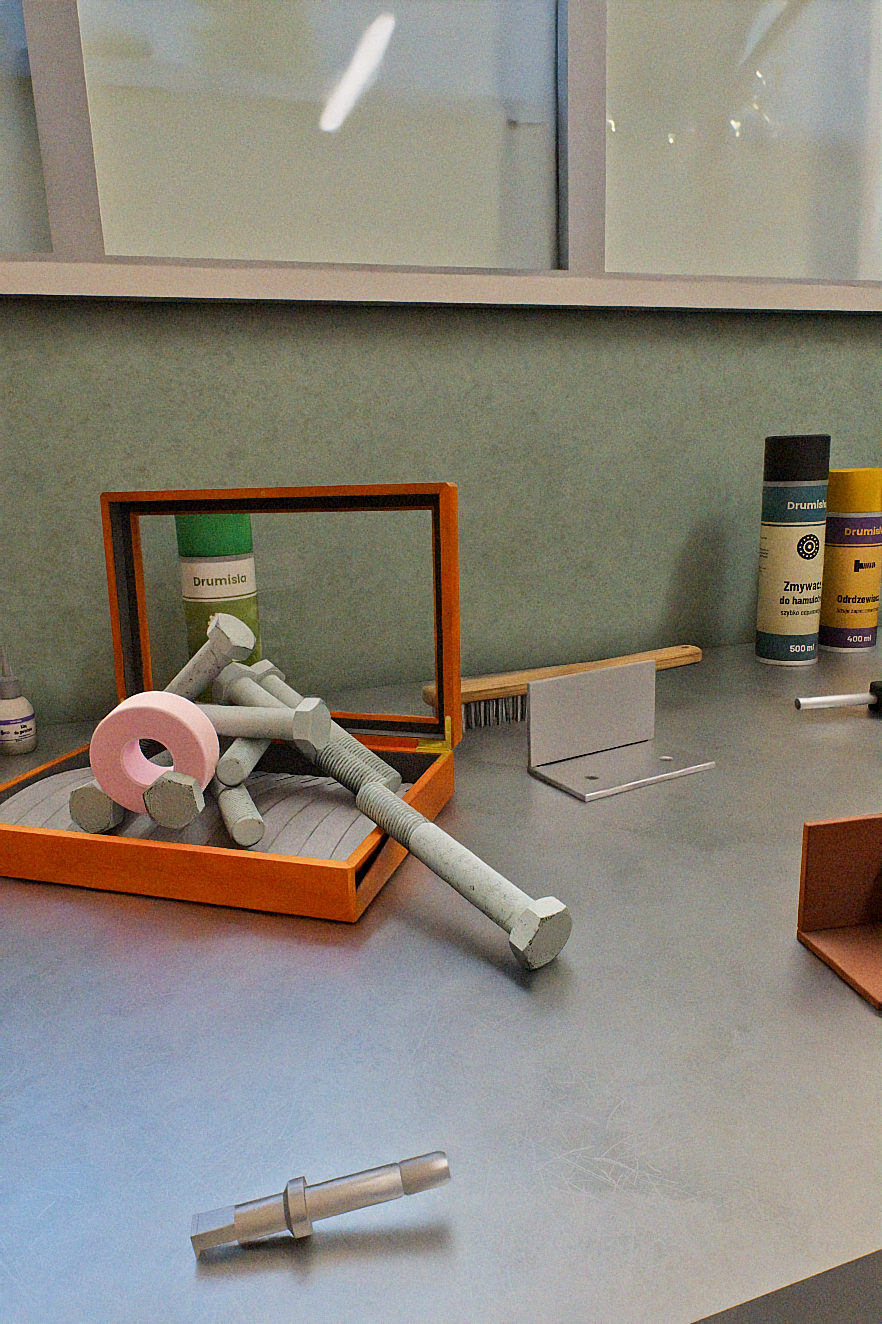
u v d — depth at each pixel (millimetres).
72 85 864
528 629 967
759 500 1029
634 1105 315
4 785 573
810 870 406
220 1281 253
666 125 1093
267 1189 284
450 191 1026
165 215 936
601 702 666
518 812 578
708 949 411
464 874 426
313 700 529
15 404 764
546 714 643
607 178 1083
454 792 617
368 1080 333
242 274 778
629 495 973
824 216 1190
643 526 987
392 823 466
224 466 830
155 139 919
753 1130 301
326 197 984
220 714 541
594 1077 330
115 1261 260
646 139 1089
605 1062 338
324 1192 265
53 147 870
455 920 446
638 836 535
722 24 1090
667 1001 374
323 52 953
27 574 794
